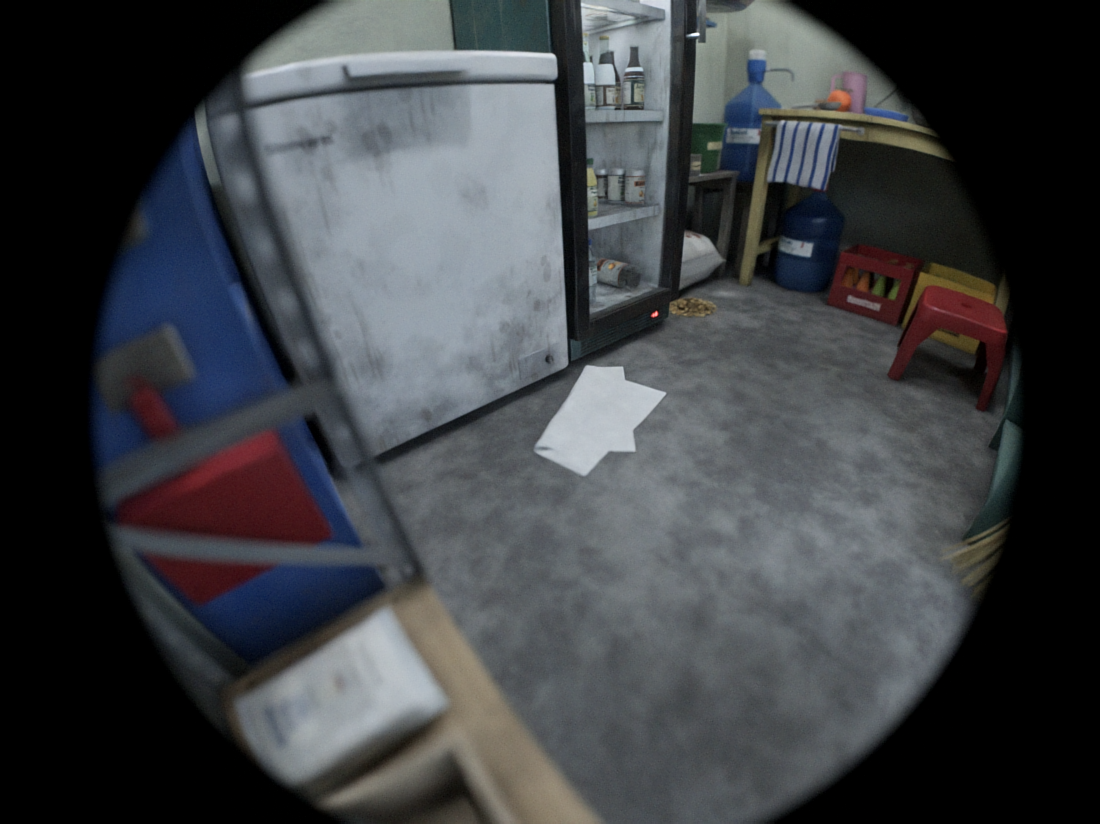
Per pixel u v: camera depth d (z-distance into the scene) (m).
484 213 0.895
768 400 1.140
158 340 0.361
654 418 1.105
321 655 0.408
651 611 0.672
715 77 1.862
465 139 0.796
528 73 0.805
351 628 0.515
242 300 0.615
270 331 1.177
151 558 0.391
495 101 0.796
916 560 0.688
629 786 0.469
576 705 0.559
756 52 1.542
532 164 0.914
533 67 0.805
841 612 0.632
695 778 0.468
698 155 1.521
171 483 0.398
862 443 0.966
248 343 0.437
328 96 0.614
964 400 1.075
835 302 1.649
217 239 0.670
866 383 1.180
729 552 0.753
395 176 0.746
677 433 1.048
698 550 0.763
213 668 0.423
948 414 1.029
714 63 1.816
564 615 0.677
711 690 0.560
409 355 0.929
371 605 0.543
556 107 0.947
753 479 0.900
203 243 0.368
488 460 1.007
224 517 0.435
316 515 0.523
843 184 1.717
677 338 1.487
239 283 0.710
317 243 0.712
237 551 0.398
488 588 0.726
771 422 1.059
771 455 0.958
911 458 0.907
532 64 0.800
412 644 0.497
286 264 0.324
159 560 0.400
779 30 1.576
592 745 0.514
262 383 0.464
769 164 1.600
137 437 0.391
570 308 1.223
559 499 0.890
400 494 0.930
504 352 1.099
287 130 0.601
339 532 0.622
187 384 0.410
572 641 0.639
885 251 1.576
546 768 0.380
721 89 1.925
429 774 0.320
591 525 0.827
